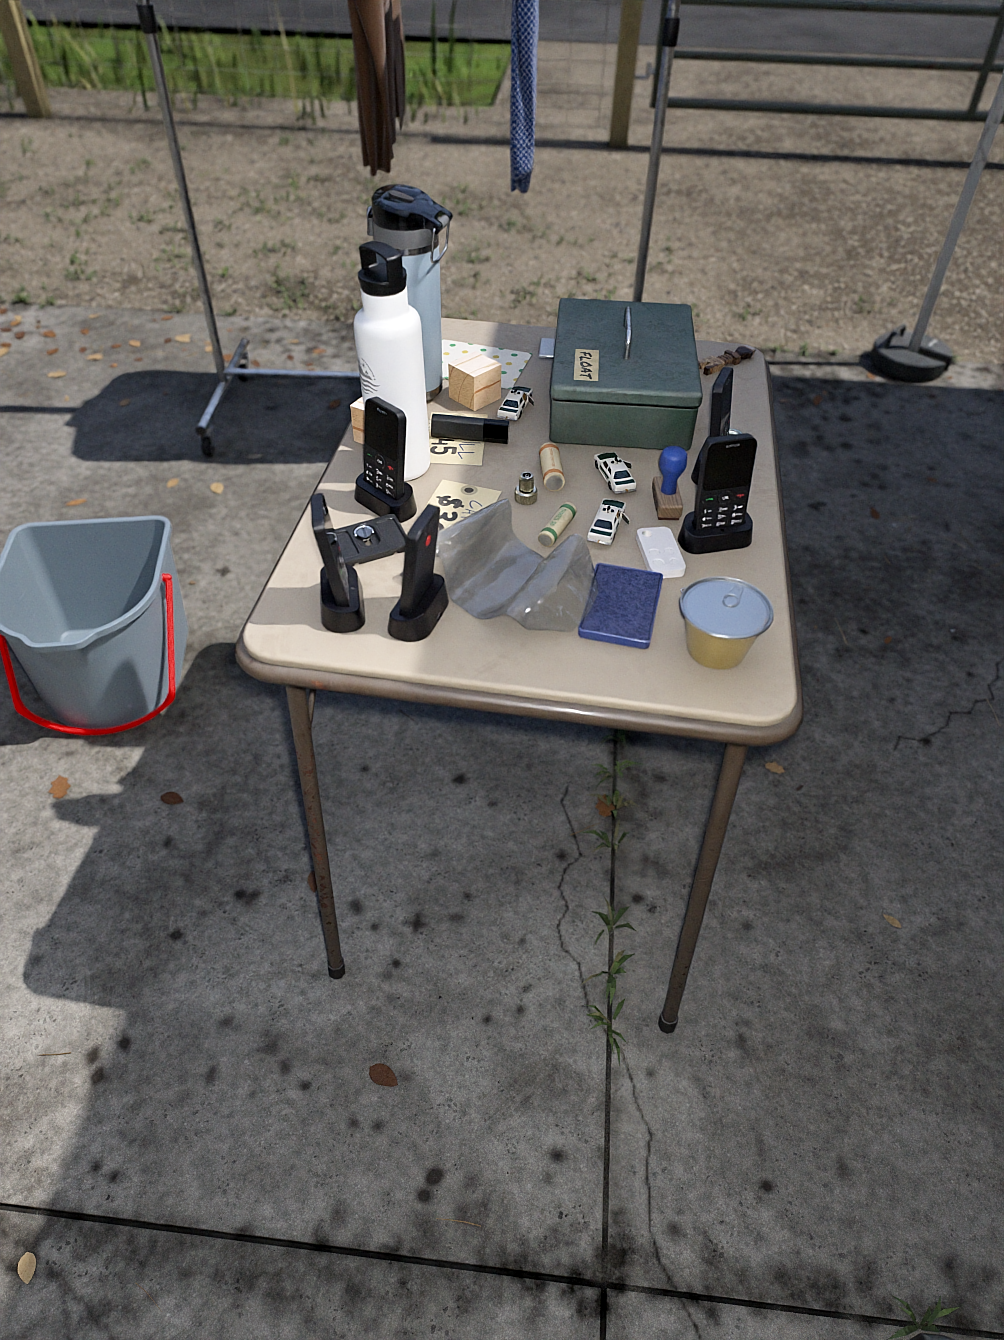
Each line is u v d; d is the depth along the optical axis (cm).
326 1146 125.6
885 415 263.9
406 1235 118.3
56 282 319.6
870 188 398.4
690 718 86.7
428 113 467.7
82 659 161.5
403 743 175.8
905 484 239.5
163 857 157.3
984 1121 129.0
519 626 93.8
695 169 412.7
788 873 156.8
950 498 235.4
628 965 144.7
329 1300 113.3
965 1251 117.9
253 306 308.5
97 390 267.6
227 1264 115.8
